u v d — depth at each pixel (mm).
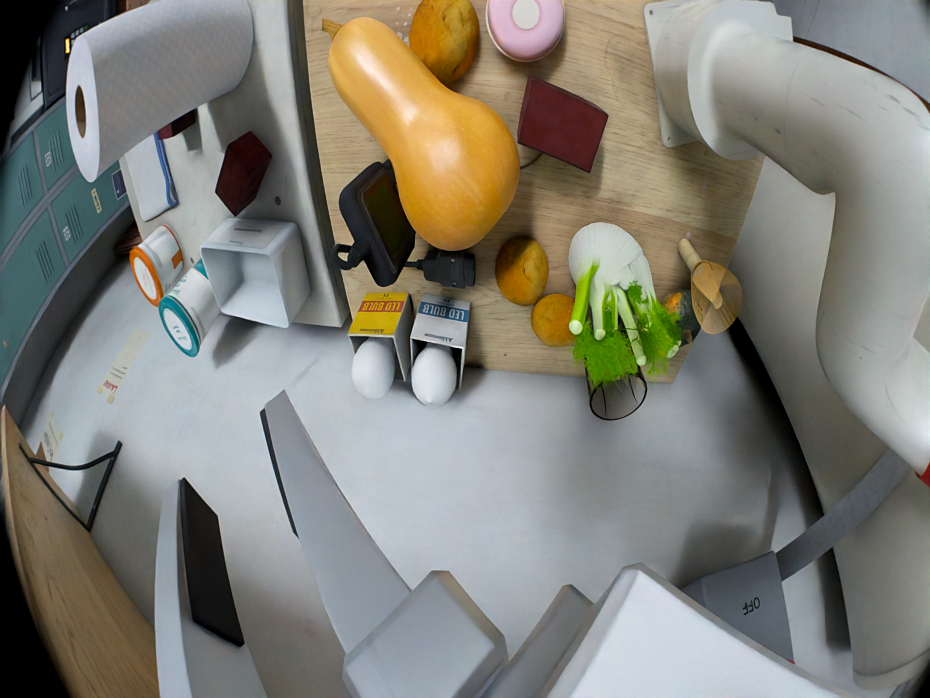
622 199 325
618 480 387
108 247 668
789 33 127
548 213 344
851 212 75
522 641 264
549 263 382
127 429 311
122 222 746
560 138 249
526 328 444
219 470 332
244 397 420
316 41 233
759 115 132
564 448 418
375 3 217
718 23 149
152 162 283
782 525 313
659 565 310
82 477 194
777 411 458
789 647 155
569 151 255
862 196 64
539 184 325
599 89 260
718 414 457
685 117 217
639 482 384
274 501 326
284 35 235
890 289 58
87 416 276
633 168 303
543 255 364
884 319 65
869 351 80
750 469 384
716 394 486
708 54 166
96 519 175
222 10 165
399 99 210
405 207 246
